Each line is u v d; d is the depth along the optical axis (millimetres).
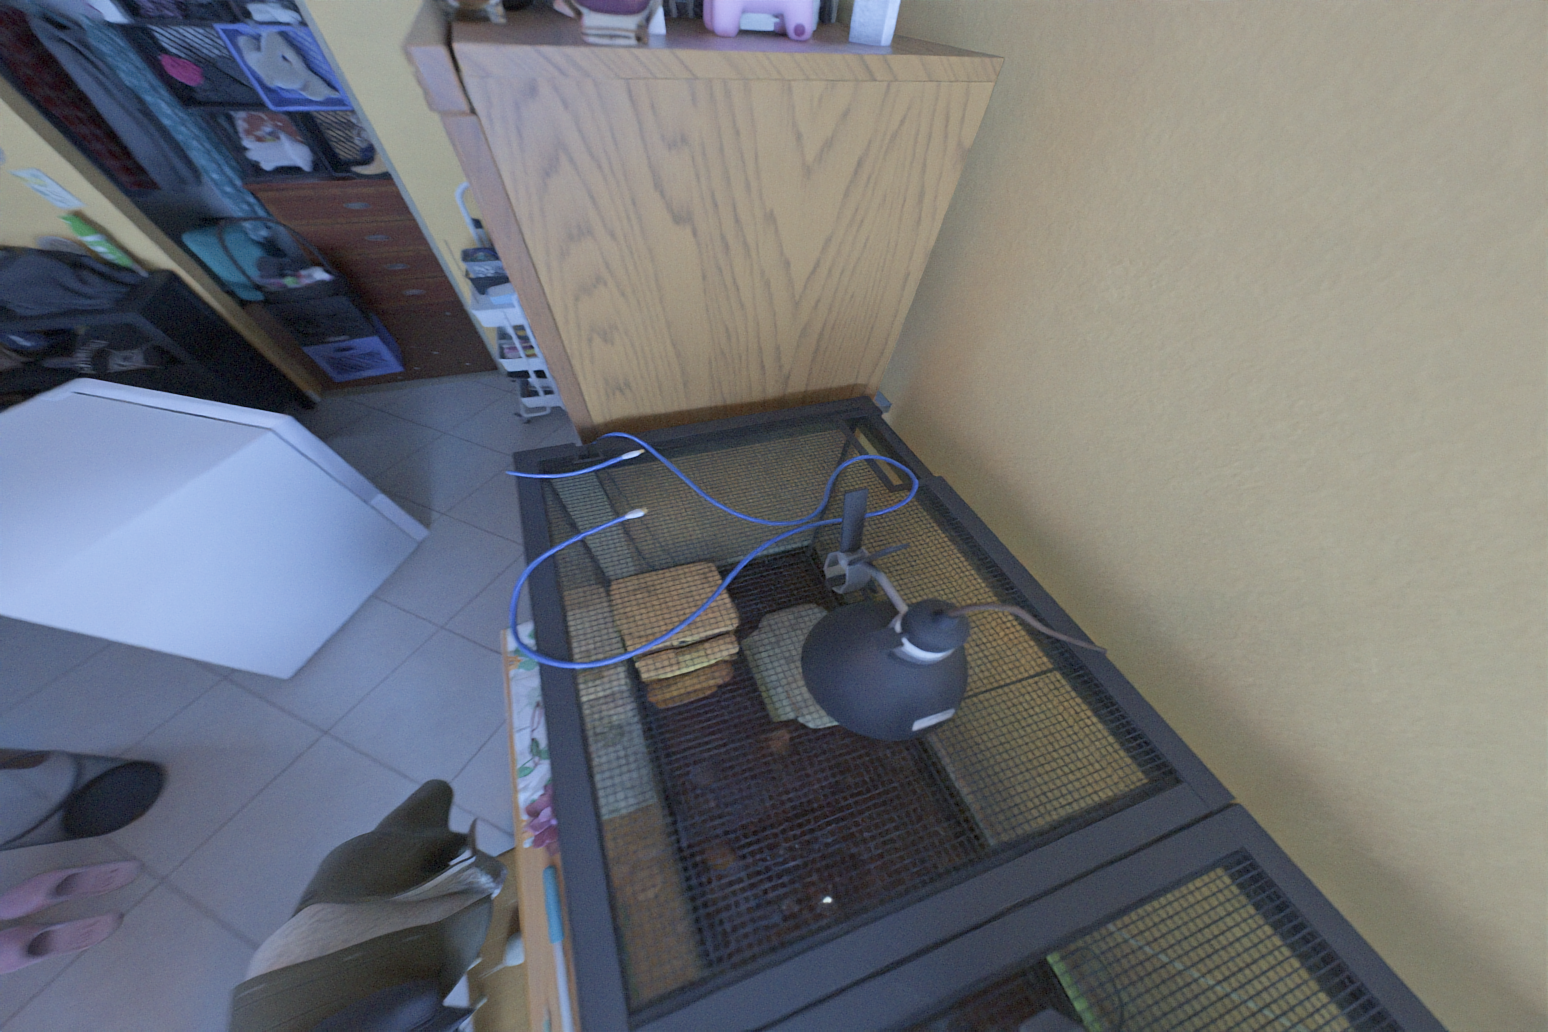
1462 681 322
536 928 746
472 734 1552
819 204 487
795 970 307
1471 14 248
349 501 1647
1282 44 311
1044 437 576
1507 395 273
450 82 333
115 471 1227
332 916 698
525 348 2275
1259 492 395
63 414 1357
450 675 1674
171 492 1190
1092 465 528
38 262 1582
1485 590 302
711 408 703
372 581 1834
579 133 380
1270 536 397
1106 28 395
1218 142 353
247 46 2188
